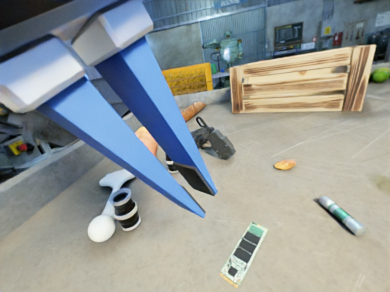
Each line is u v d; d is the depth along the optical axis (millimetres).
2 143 1044
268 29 6998
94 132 59
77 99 54
